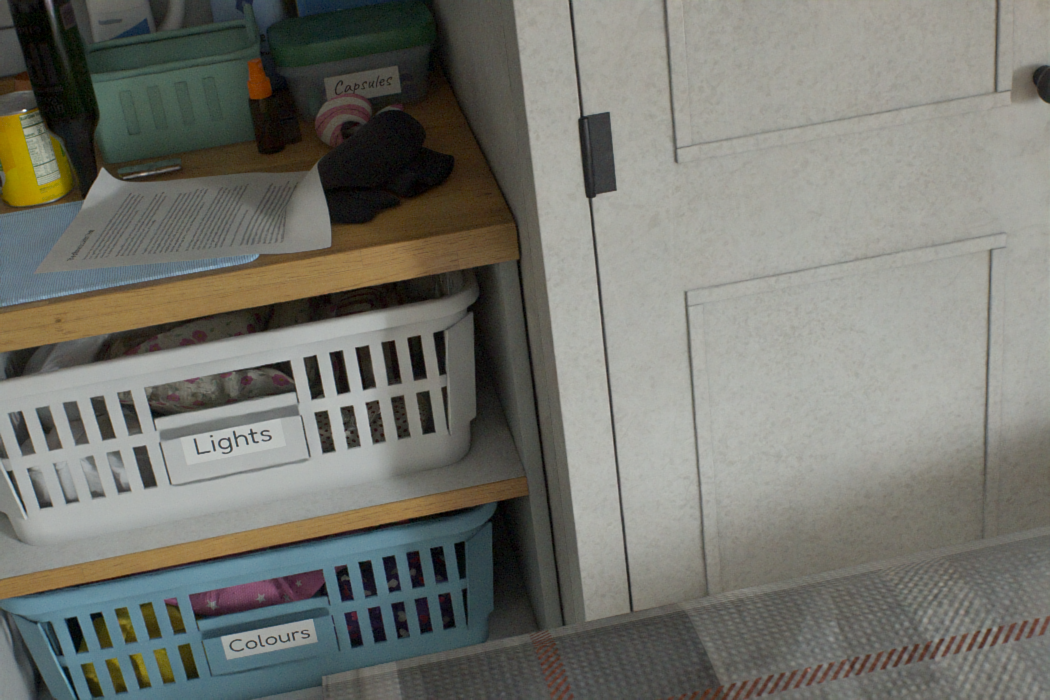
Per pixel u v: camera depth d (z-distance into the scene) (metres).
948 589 0.261
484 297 1.698
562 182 1.306
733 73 1.296
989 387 1.479
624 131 1.301
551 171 1.300
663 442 1.444
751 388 1.435
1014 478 1.537
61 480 1.597
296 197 1.508
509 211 1.478
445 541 1.681
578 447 1.424
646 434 1.436
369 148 1.515
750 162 1.334
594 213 1.329
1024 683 0.240
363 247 1.442
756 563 1.525
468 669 0.257
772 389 1.440
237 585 1.735
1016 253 1.423
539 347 1.472
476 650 0.264
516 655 0.259
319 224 1.478
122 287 1.423
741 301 1.393
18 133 1.598
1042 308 1.455
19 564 1.569
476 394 1.772
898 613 0.256
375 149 1.516
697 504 1.481
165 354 1.496
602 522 1.466
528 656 0.258
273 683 1.743
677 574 1.514
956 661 0.246
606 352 1.393
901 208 1.381
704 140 1.317
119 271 1.448
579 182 1.309
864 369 1.449
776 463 1.477
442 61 1.896
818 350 1.430
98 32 1.815
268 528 1.577
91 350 1.715
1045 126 1.371
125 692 1.714
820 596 0.263
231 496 1.607
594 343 1.380
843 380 1.450
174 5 1.839
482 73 1.515
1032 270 1.434
